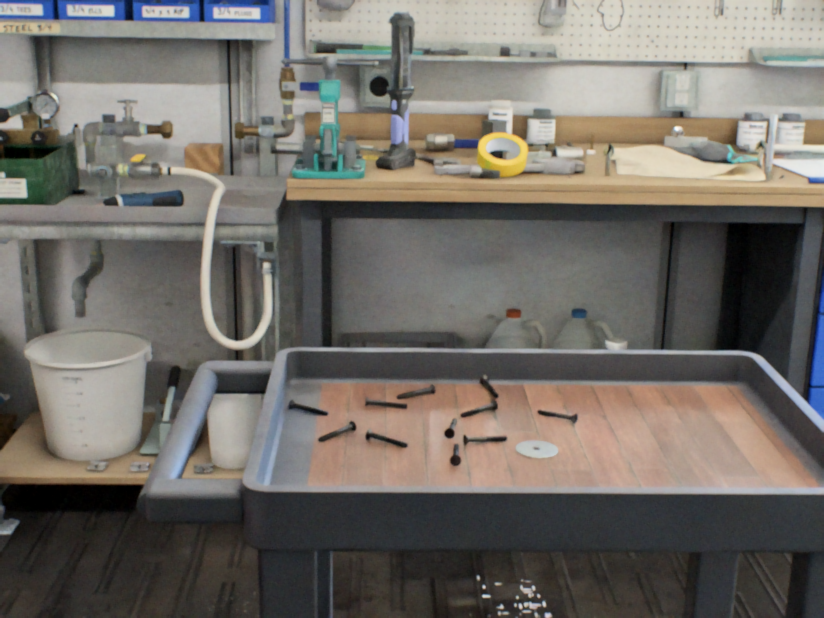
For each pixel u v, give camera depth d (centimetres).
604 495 117.9
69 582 262.3
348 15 302.8
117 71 307.8
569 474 132.5
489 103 312.8
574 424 147.1
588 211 261.4
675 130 306.7
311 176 253.5
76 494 305.6
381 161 266.8
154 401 334.5
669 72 306.6
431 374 161.0
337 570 269.6
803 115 316.0
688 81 306.2
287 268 324.4
